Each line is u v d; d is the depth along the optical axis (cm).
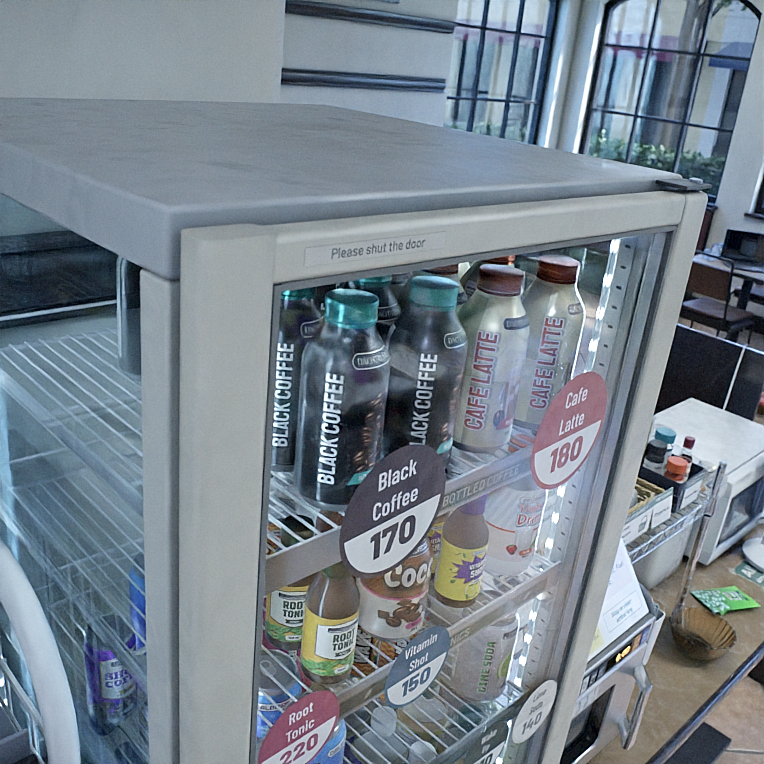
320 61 559.9
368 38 581.2
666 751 156.0
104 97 95.9
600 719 141.8
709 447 222.7
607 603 134.9
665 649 183.8
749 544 226.0
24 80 88.9
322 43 555.6
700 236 689.2
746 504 224.7
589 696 130.9
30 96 90.0
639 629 137.5
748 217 664.0
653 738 158.5
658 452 172.6
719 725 260.0
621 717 147.5
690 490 172.2
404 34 602.9
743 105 648.0
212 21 101.8
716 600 201.1
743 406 262.1
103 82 95.1
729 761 246.1
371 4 572.1
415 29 608.5
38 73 89.7
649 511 159.3
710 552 212.5
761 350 633.8
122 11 93.6
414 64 620.4
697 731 252.7
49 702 53.7
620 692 142.0
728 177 669.2
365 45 581.6
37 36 88.2
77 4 89.8
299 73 549.2
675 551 205.5
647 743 157.1
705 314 547.7
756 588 209.3
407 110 632.6
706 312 547.9
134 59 96.7
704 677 176.1
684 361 274.2
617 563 139.5
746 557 220.8
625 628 136.0
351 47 573.7
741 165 659.3
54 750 54.5
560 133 777.8
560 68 745.5
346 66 576.8
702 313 549.2
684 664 179.6
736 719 263.0
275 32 108.6
